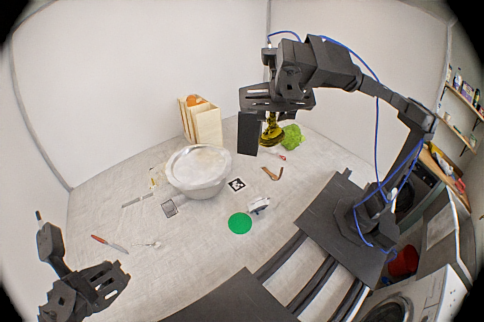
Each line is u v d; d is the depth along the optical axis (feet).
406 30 0.750
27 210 0.580
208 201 1.912
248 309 0.912
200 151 2.151
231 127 3.323
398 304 0.917
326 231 1.413
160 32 1.715
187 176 1.789
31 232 0.531
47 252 0.220
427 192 2.133
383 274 2.560
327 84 0.592
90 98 1.553
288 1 2.024
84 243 1.239
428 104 1.043
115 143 2.238
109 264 0.427
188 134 2.693
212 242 1.514
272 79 0.796
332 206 1.644
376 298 1.712
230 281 1.099
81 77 1.273
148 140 2.689
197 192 1.748
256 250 1.452
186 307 0.896
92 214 1.589
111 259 1.201
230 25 2.327
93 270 0.380
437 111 1.781
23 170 0.644
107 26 1.104
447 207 1.112
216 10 1.966
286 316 0.840
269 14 2.526
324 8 1.640
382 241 1.132
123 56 1.581
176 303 1.005
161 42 1.837
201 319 0.830
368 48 1.524
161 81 2.253
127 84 1.886
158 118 2.602
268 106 0.870
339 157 2.599
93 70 1.364
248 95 0.889
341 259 1.157
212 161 1.992
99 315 0.658
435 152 1.964
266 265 1.220
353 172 2.292
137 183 2.094
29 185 0.730
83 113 1.572
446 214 1.073
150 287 1.079
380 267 0.974
